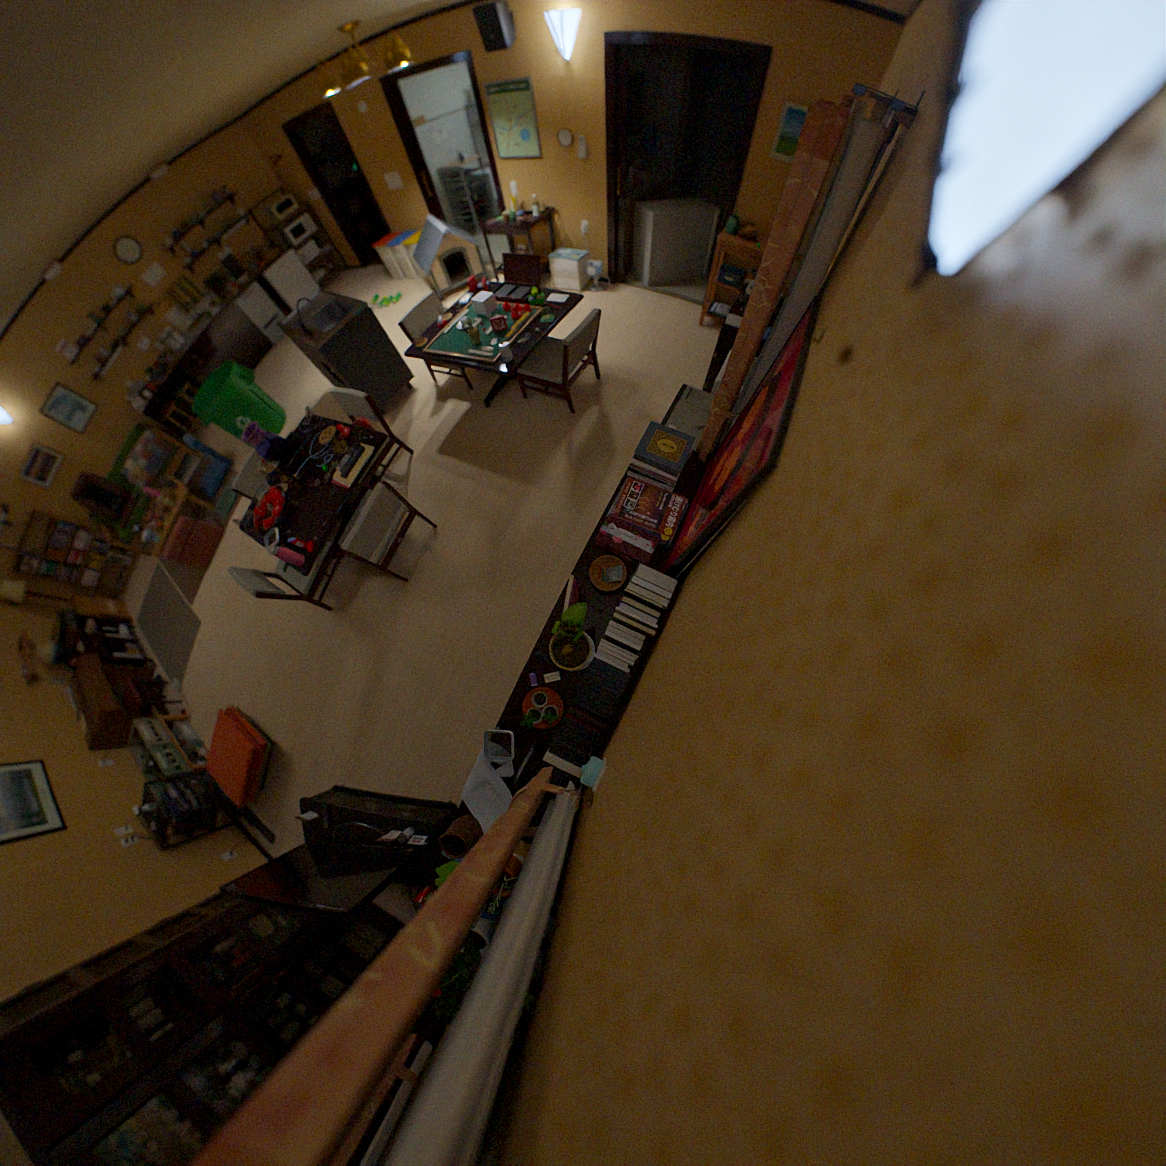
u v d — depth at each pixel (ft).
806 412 1.241
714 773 0.725
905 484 0.433
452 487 7.140
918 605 0.336
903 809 0.236
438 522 6.987
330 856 3.997
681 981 0.363
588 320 5.446
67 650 3.741
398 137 4.258
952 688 0.243
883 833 0.243
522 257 5.368
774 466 1.441
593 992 0.563
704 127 6.631
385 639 6.533
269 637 6.582
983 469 0.266
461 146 6.650
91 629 4.948
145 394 5.210
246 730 5.496
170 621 6.722
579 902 1.164
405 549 6.892
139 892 2.334
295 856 3.860
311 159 4.620
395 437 6.570
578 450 7.236
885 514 0.473
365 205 8.883
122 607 6.618
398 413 7.654
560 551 6.802
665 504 4.252
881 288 0.692
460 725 6.206
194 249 4.373
